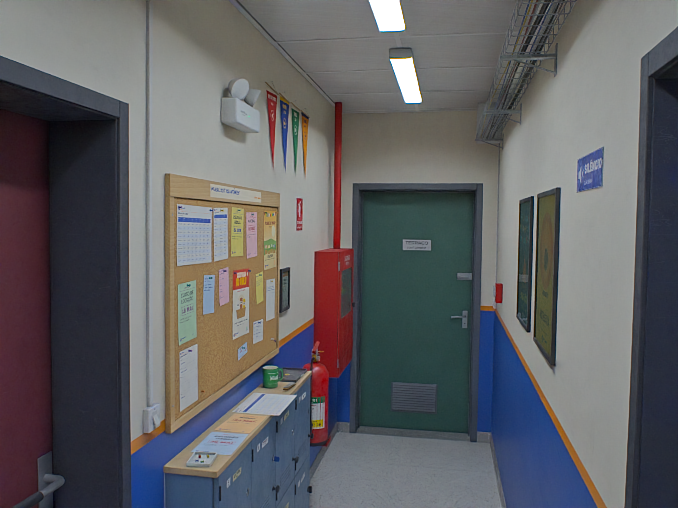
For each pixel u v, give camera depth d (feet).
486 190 15.684
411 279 16.683
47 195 5.542
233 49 8.247
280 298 10.723
